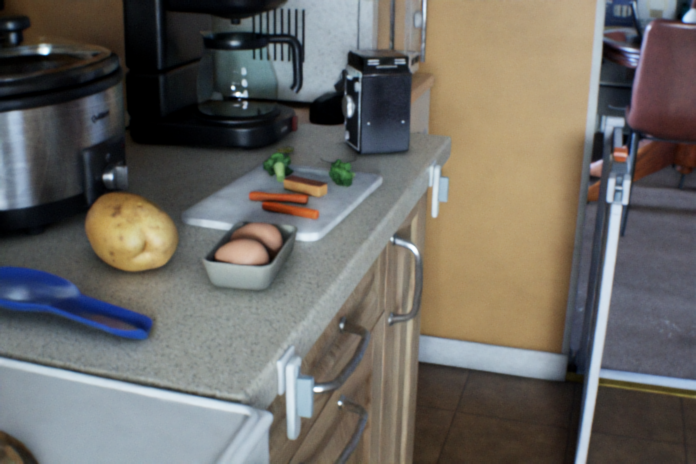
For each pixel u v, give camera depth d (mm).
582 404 2342
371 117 1344
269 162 1216
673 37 3327
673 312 3003
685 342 2790
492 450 2233
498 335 2583
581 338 2570
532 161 2385
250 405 709
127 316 815
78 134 1028
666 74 3398
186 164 1314
